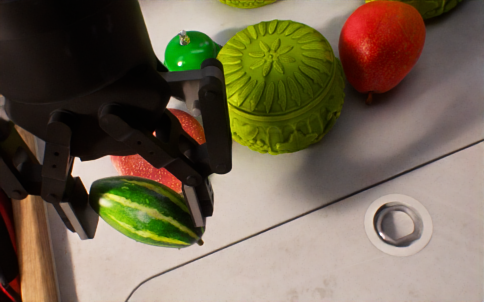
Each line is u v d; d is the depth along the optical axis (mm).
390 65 402
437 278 360
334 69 388
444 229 377
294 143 397
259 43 402
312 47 390
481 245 366
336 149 427
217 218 414
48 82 195
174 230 298
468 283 355
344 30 420
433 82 443
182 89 238
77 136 248
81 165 465
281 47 395
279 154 434
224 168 262
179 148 279
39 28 181
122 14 201
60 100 203
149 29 539
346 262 377
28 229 417
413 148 414
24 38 182
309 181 416
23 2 174
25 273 397
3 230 409
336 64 407
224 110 238
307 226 397
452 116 423
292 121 384
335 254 381
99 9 190
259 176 426
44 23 180
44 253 410
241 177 429
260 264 388
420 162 407
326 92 384
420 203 389
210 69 237
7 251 402
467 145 408
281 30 404
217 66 241
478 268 358
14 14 176
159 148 247
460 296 351
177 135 267
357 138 428
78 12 184
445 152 408
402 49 397
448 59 453
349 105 446
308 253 385
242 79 386
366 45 400
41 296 385
